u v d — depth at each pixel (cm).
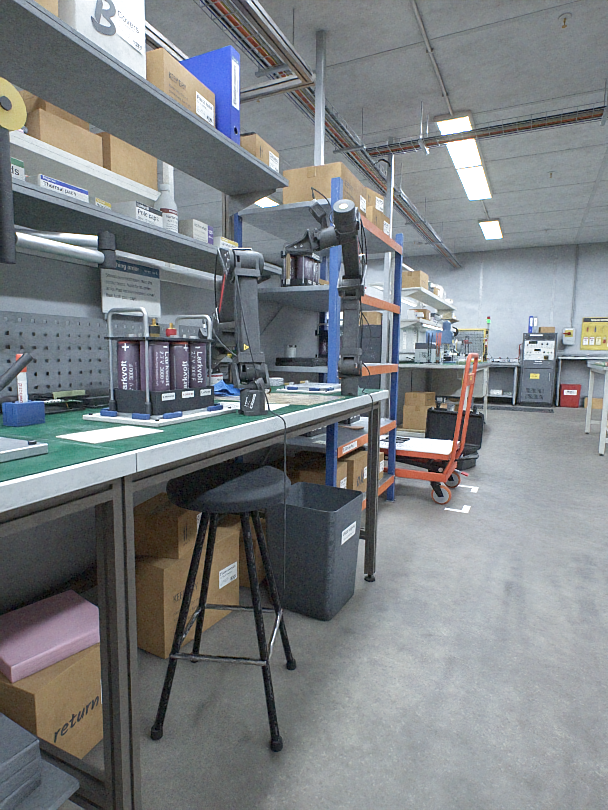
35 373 144.4
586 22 297.8
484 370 625.7
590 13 289.9
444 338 532.4
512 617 179.7
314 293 224.2
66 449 73.3
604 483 368.5
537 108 402.8
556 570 219.2
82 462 65.7
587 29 304.1
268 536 181.8
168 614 152.6
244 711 131.3
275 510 178.4
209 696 136.8
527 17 293.6
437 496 311.9
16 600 143.3
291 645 161.0
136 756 81.4
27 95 158.9
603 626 174.5
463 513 295.6
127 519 76.2
